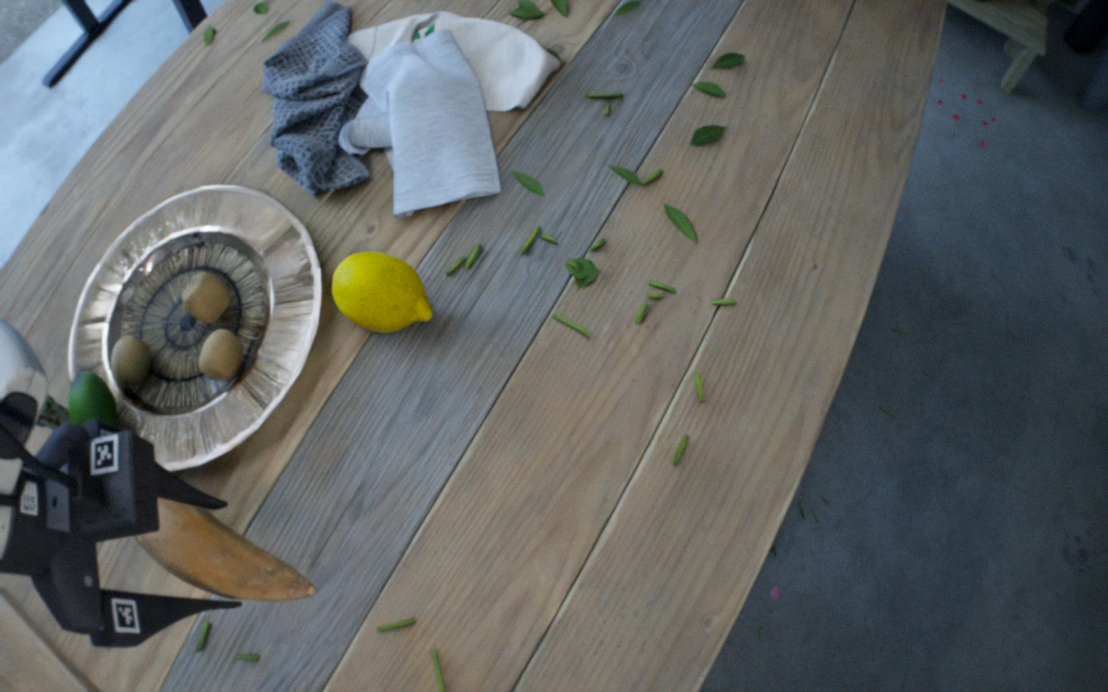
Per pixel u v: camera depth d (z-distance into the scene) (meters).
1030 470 1.472
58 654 0.519
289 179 0.723
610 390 0.628
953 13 2.106
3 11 2.301
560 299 0.662
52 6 2.282
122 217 0.716
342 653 0.544
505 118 0.746
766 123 0.742
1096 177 1.827
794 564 1.420
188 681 0.527
